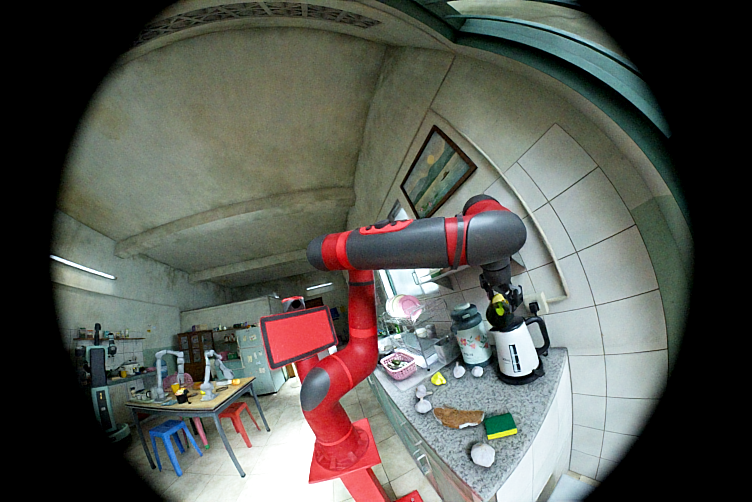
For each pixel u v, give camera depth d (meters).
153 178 0.632
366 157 1.636
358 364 0.383
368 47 0.647
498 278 0.286
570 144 0.176
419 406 0.361
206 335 1.892
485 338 0.499
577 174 0.190
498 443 0.134
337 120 1.298
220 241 2.211
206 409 0.418
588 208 0.185
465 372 0.486
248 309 2.677
